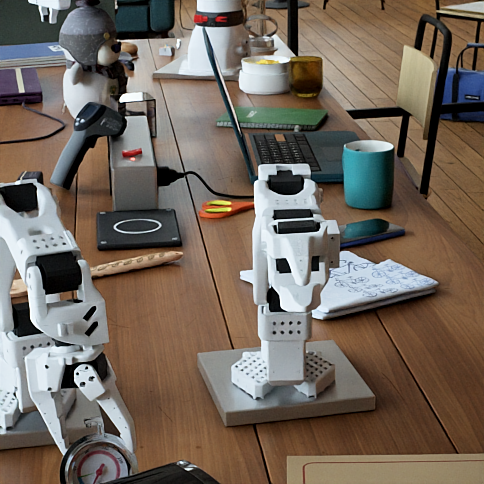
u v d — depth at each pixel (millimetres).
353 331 1558
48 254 1119
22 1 4660
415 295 1656
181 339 1541
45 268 1104
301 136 2450
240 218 2011
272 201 1131
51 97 2944
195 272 1772
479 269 1767
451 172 5140
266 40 3497
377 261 1805
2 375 1318
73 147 2167
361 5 9979
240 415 1312
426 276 1743
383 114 4729
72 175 2173
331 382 1367
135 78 3148
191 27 8967
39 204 1212
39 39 4710
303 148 2359
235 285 1720
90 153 2427
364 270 1716
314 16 9413
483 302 1644
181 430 1308
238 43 3156
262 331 1289
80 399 1340
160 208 2070
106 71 2658
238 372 1360
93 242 1906
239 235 1928
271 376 1305
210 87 3022
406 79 3467
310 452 1258
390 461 1152
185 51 3517
